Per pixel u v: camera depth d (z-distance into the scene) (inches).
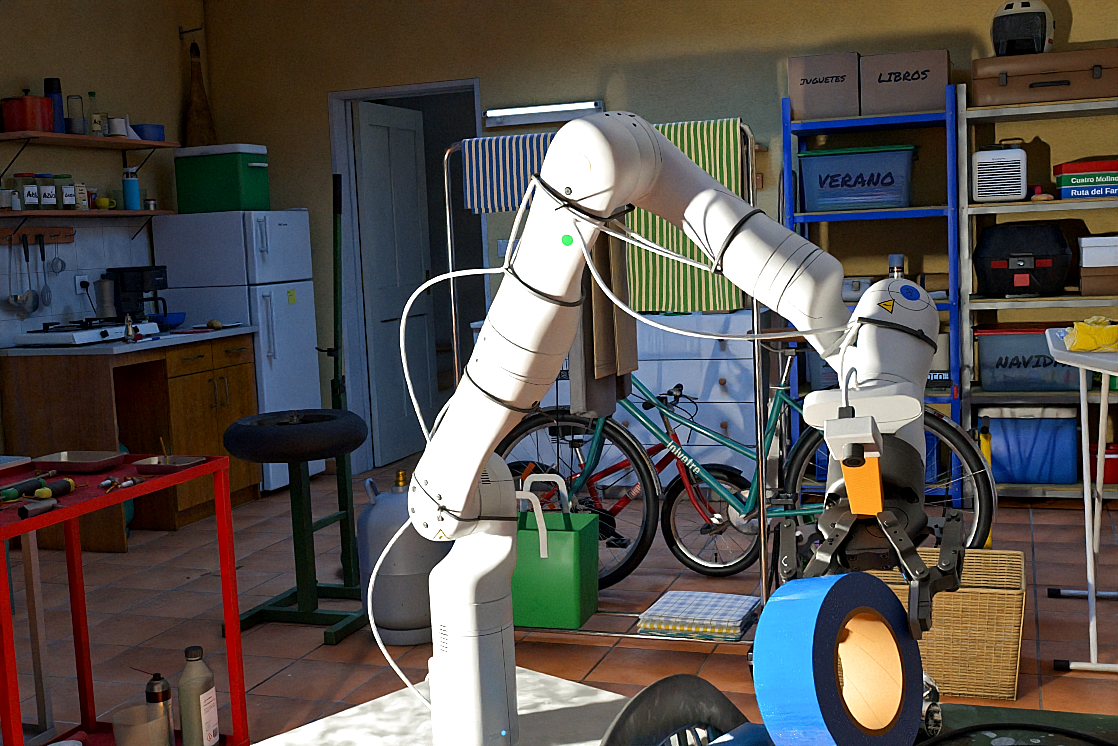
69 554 119.74
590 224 47.64
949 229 214.23
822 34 235.38
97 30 245.79
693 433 232.65
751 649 140.04
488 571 55.90
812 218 221.68
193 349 234.83
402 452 295.50
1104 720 55.67
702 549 183.96
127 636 168.61
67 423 216.68
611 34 248.60
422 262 306.96
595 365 144.02
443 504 54.45
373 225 283.18
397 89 265.00
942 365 228.84
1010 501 222.59
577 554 149.32
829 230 238.98
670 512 184.73
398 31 263.46
